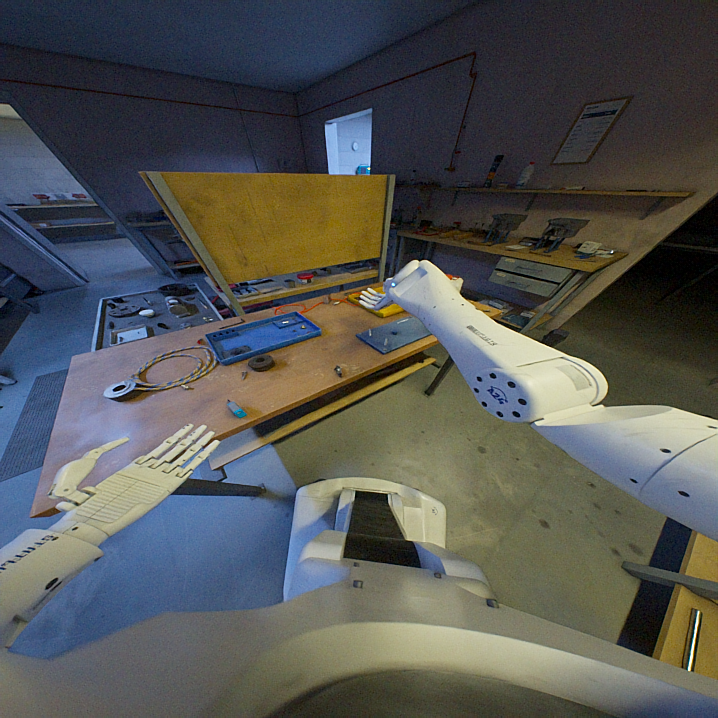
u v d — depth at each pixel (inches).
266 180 26.70
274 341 27.31
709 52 40.18
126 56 80.09
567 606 30.66
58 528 8.18
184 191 23.75
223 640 2.02
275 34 68.24
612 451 5.98
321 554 8.72
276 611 2.83
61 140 90.02
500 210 76.85
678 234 89.81
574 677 2.56
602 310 100.55
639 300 108.88
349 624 2.73
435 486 42.73
